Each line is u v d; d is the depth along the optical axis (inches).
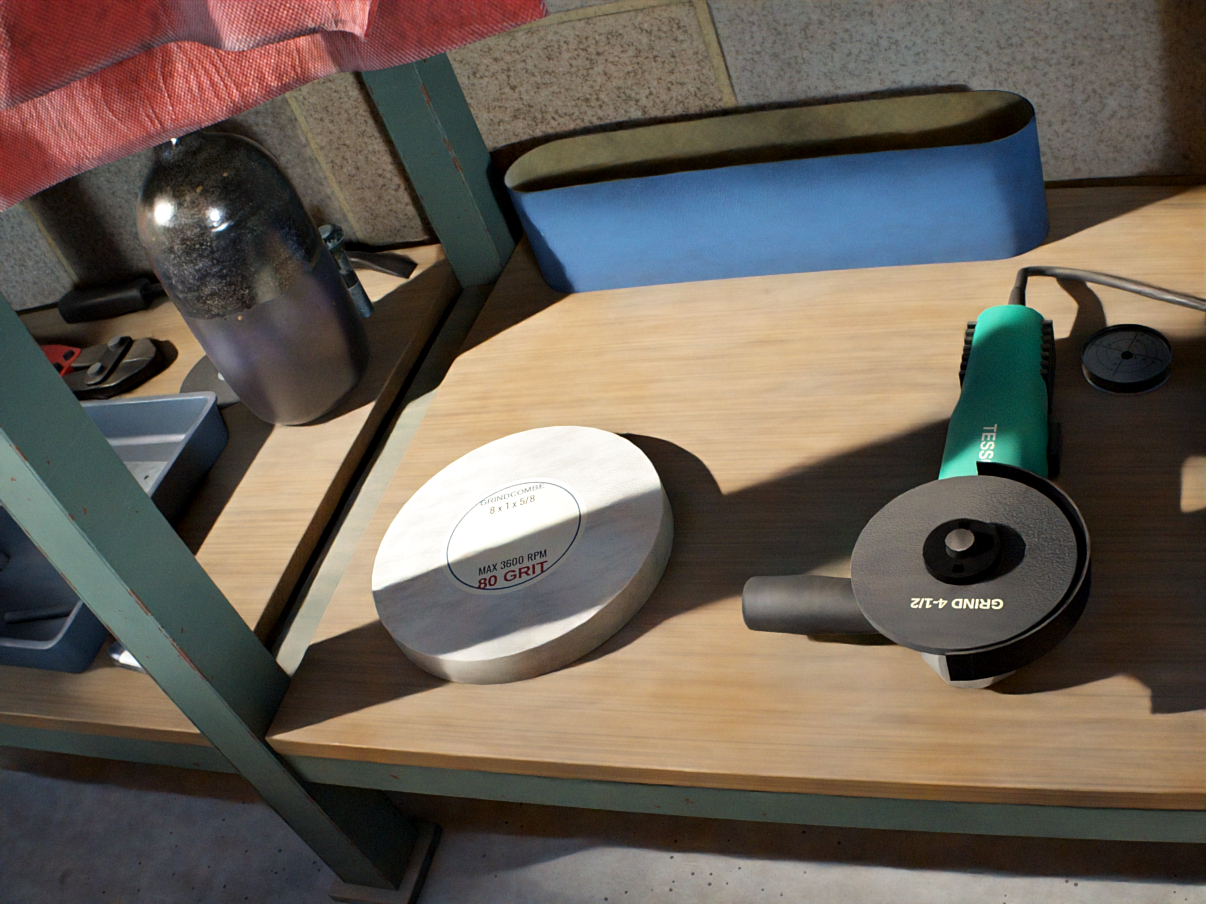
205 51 15.10
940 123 35.98
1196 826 24.84
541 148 39.31
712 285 38.49
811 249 36.99
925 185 34.38
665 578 31.09
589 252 38.76
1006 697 26.37
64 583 37.72
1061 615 23.36
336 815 34.24
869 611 24.68
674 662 29.32
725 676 28.68
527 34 38.65
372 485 37.74
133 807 42.76
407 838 37.60
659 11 37.09
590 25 37.96
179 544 28.33
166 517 37.50
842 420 33.07
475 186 40.55
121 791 43.43
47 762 45.52
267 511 37.22
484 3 13.25
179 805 42.24
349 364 38.59
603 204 37.19
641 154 39.07
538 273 41.58
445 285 42.92
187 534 37.67
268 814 40.93
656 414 35.17
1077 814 25.43
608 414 35.72
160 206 33.09
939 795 25.84
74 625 34.00
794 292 37.19
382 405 39.65
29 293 53.47
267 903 38.56
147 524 27.30
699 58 38.17
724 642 29.32
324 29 12.95
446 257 44.00
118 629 28.43
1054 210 36.75
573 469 33.05
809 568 30.09
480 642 29.94
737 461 33.09
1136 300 33.25
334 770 31.79
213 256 33.81
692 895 35.08
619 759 27.96
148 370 44.28
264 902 38.61
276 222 34.57
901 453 31.74
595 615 29.61
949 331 34.30
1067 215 36.44
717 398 34.93
